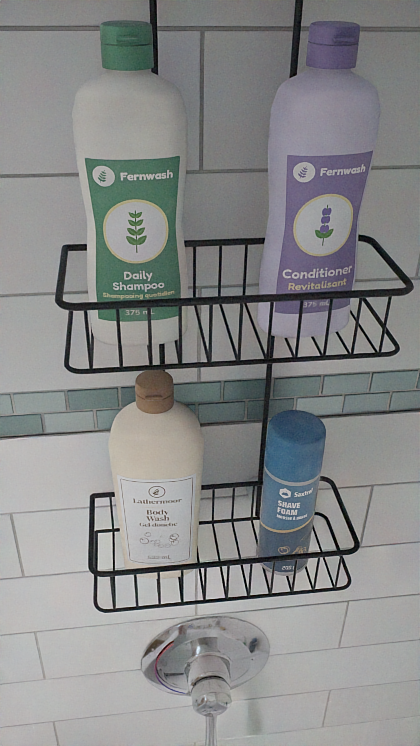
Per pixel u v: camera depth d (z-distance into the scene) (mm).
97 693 912
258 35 483
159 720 969
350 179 451
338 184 450
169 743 1008
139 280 469
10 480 684
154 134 416
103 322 489
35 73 478
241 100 506
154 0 441
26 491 695
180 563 643
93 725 954
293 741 1051
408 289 470
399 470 747
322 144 431
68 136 505
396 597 877
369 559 827
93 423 658
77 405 643
